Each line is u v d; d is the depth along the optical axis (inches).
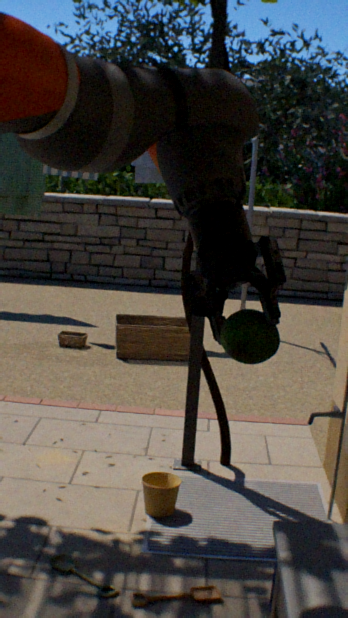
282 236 327.53
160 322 226.76
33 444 145.85
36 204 268.39
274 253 36.81
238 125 37.08
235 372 207.82
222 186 37.48
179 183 37.93
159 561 105.52
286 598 38.62
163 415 168.85
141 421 163.77
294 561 42.60
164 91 34.30
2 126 27.70
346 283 114.07
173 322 227.05
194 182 37.46
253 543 112.27
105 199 326.18
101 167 34.12
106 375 196.39
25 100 27.10
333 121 397.65
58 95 28.40
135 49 414.14
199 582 100.49
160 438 154.53
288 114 423.83
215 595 97.02
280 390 193.80
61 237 330.55
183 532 114.53
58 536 110.40
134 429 158.66
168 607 93.81
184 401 179.89
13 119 27.64
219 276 38.03
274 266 36.11
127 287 328.53
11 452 140.67
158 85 34.25
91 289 317.83
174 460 142.69
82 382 188.79
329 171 420.54
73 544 108.40
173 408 174.25
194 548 109.69
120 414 167.26
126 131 33.03
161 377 198.26
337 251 328.42
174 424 163.41
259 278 36.63
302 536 45.78
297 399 187.09
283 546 44.39
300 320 284.10
